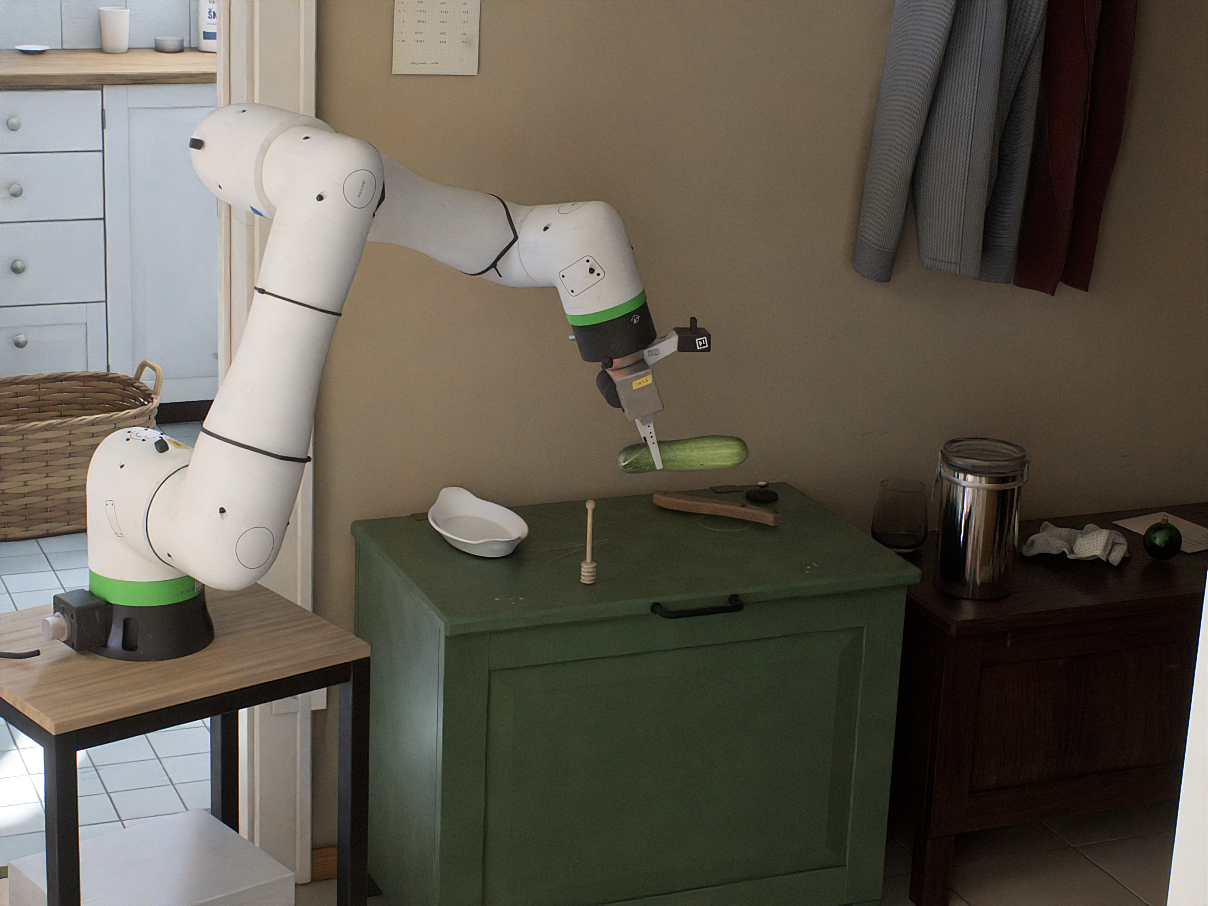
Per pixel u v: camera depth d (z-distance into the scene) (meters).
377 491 3.330
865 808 3.283
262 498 2.598
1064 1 3.424
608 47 3.277
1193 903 1.314
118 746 3.865
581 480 3.451
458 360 3.322
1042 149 3.539
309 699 3.352
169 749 3.863
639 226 3.372
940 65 3.333
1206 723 1.291
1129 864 3.609
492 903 3.094
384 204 2.835
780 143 3.423
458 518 3.276
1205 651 1.287
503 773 3.044
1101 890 3.523
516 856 3.085
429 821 3.066
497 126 3.246
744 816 3.209
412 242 2.914
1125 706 3.469
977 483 3.311
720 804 3.188
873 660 3.218
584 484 3.455
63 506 4.814
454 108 3.214
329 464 3.290
